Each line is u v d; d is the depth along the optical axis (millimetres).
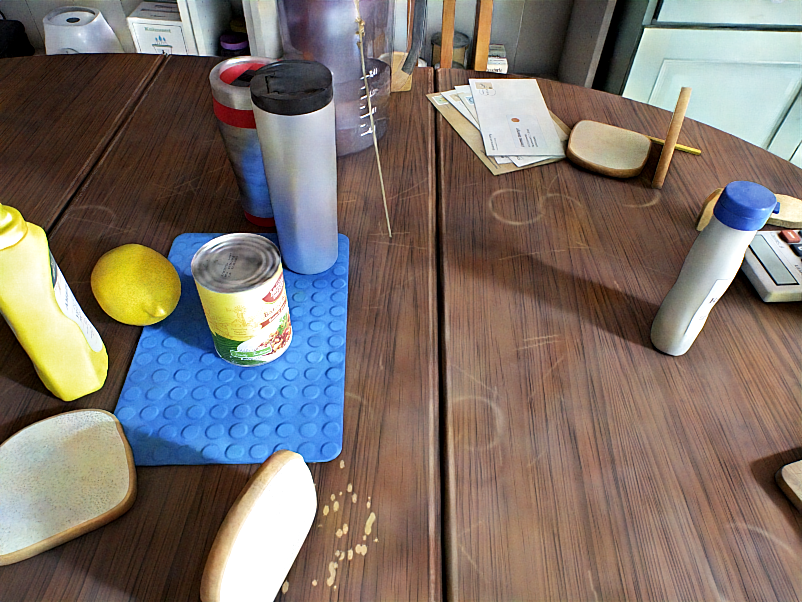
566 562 454
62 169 775
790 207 748
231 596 363
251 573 382
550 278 665
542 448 519
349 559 450
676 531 473
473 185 781
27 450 490
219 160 802
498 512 478
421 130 870
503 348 594
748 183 496
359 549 455
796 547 468
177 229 703
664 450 522
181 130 849
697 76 1293
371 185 775
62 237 687
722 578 450
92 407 534
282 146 530
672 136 721
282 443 512
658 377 576
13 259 443
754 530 476
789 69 1283
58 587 433
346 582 439
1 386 547
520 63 1702
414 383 562
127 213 720
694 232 727
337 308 621
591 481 499
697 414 548
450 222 727
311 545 457
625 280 666
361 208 741
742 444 529
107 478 473
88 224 704
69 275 646
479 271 669
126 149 812
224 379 556
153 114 875
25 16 1658
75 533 450
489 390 559
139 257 562
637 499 490
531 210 748
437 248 705
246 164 639
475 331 608
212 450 506
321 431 521
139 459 499
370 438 521
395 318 618
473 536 465
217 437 514
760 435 536
